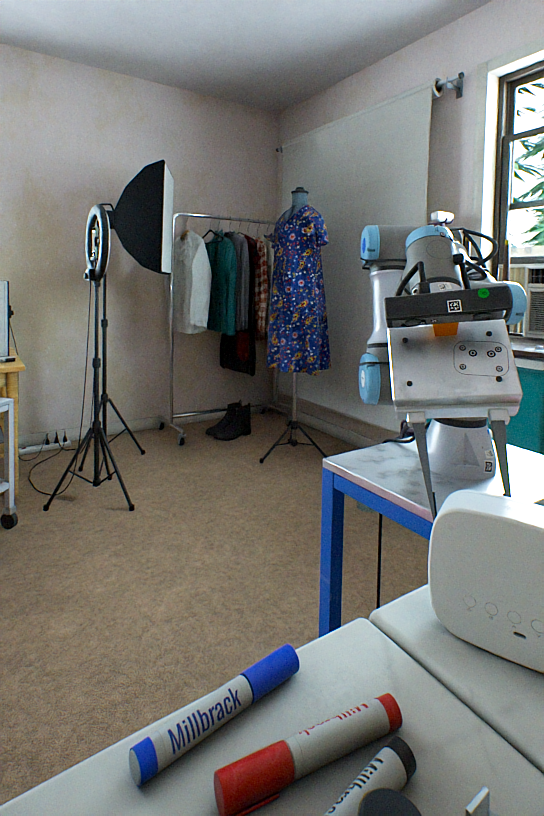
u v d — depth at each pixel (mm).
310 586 1642
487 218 2343
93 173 3078
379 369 794
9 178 2819
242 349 3373
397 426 2619
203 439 3168
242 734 327
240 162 3663
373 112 2762
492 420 484
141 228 2572
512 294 658
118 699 1192
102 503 2223
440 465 796
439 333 524
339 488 825
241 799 276
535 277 2112
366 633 422
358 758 313
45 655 1325
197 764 307
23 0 2340
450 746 324
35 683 1237
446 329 518
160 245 2552
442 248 592
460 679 376
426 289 511
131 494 2324
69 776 300
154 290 3342
